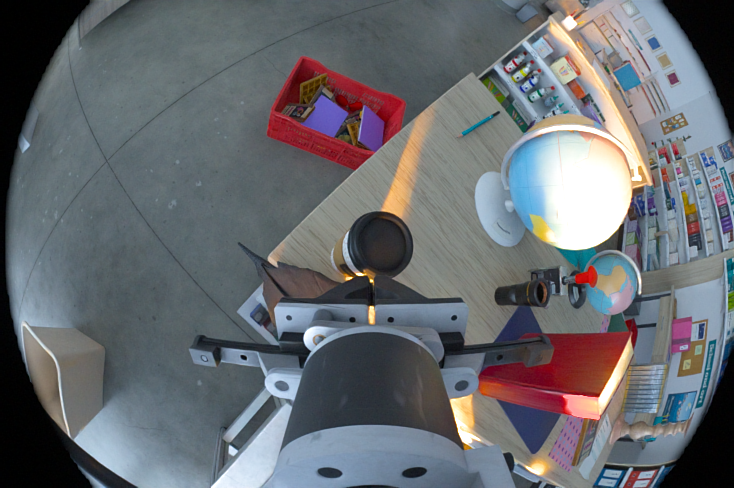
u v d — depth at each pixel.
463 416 0.389
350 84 1.378
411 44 1.885
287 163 1.333
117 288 0.898
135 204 0.992
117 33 0.950
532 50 1.408
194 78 1.188
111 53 0.940
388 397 0.069
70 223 0.806
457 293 0.423
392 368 0.081
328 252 0.355
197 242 1.099
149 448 0.782
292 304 0.128
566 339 0.372
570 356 0.325
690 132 2.517
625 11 2.604
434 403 0.073
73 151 0.830
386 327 0.103
